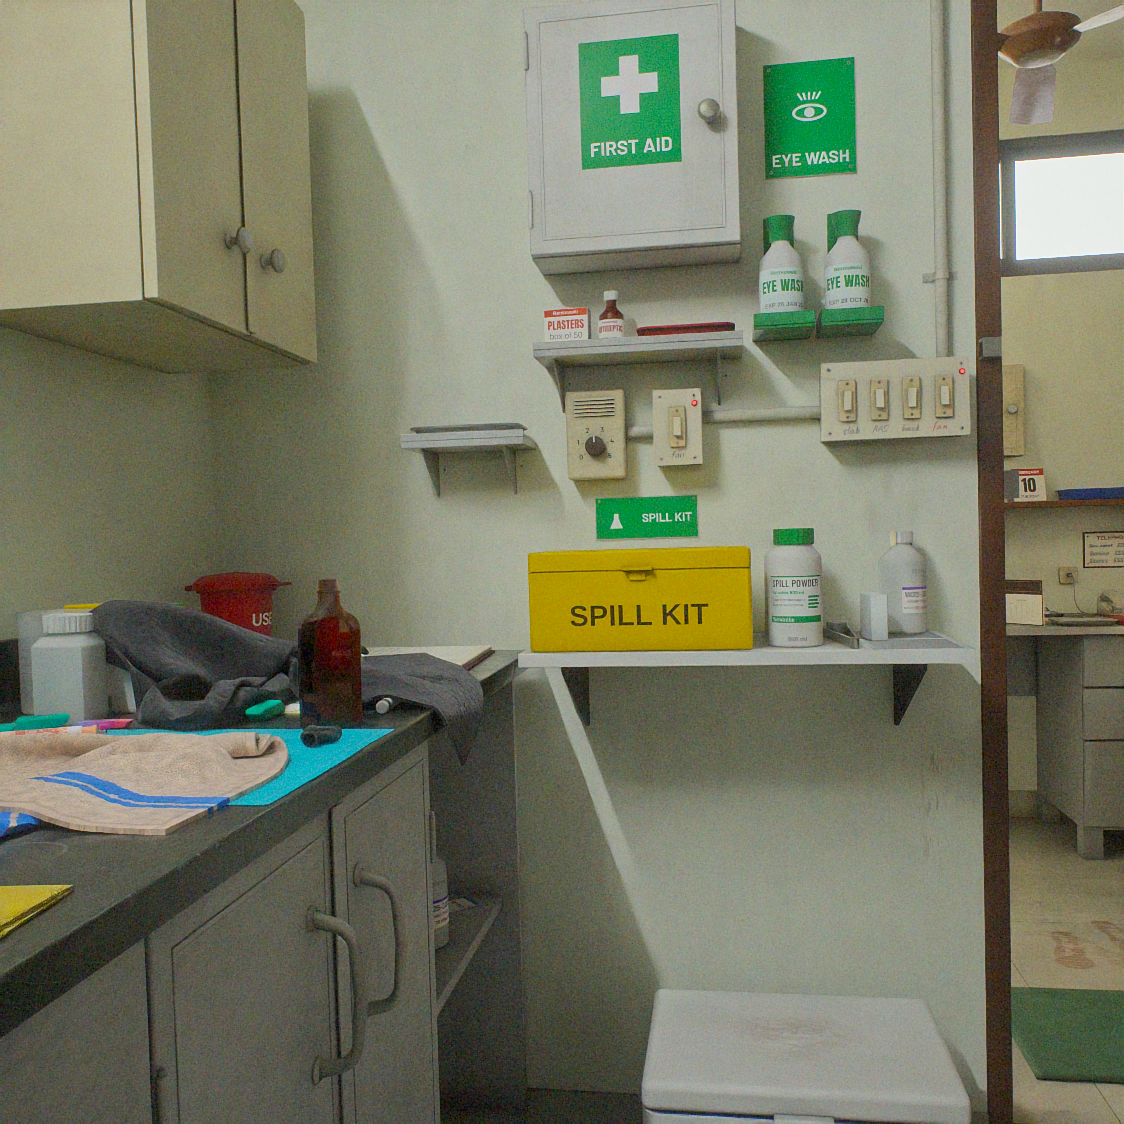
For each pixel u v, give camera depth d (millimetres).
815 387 1759
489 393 1845
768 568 1556
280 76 1612
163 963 635
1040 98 3140
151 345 1523
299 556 1911
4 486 1367
